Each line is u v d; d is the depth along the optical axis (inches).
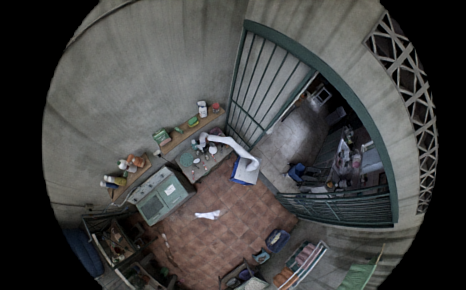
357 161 62.95
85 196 12.72
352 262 15.93
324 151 104.13
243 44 26.52
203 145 53.78
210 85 37.27
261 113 43.68
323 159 94.39
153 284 22.01
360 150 73.48
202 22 15.72
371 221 19.69
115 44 6.58
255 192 87.66
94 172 16.07
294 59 21.28
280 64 23.65
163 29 11.75
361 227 26.62
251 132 58.12
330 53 14.13
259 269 56.37
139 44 10.68
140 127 26.16
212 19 16.28
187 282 43.15
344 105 154.61
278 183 93.98
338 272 17.14
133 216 57.10
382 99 9.85
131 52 10.61
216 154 63.01
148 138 32.08
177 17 11.29
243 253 65.83
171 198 47.08
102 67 7.27
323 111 150.48
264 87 34.35
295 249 55.62
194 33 17.23
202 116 43.78
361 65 10.37
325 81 113.40
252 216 79.73
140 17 6.25
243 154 50.71
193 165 58.16
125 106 17.77
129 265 22.84
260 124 48.54
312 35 14.04
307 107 142.50
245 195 85.32
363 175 50.20
